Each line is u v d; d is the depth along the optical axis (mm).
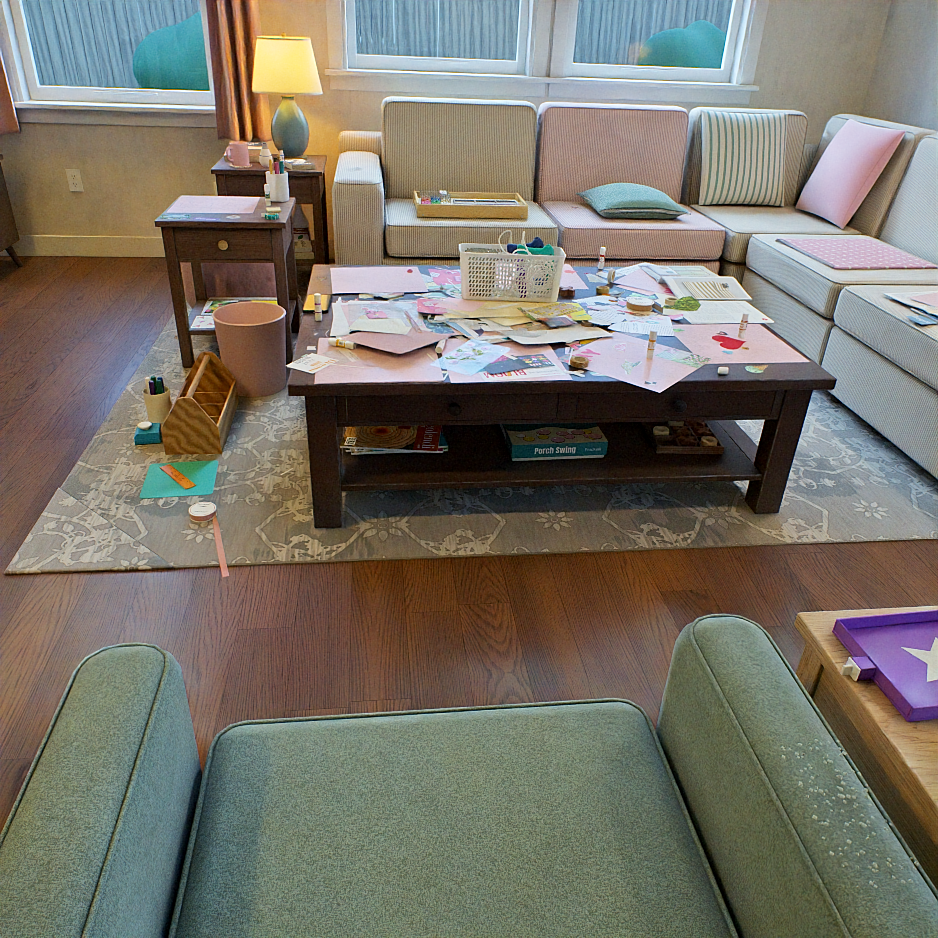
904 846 701
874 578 2025
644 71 4271
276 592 1879
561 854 832
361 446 2197
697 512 2254
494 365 1989
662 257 3572
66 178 4121
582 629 1808
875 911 638
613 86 4198
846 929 633
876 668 907
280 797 876
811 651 1015
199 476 2314
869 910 640
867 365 2691
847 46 4249
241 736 951
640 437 2368
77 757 733
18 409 2667
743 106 4341
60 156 4066
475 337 2140
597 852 834
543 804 883
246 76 3909
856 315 2719
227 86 3845
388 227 3369
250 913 763
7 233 3929
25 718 1519
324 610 1830
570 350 2116
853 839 693
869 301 2658
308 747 940
